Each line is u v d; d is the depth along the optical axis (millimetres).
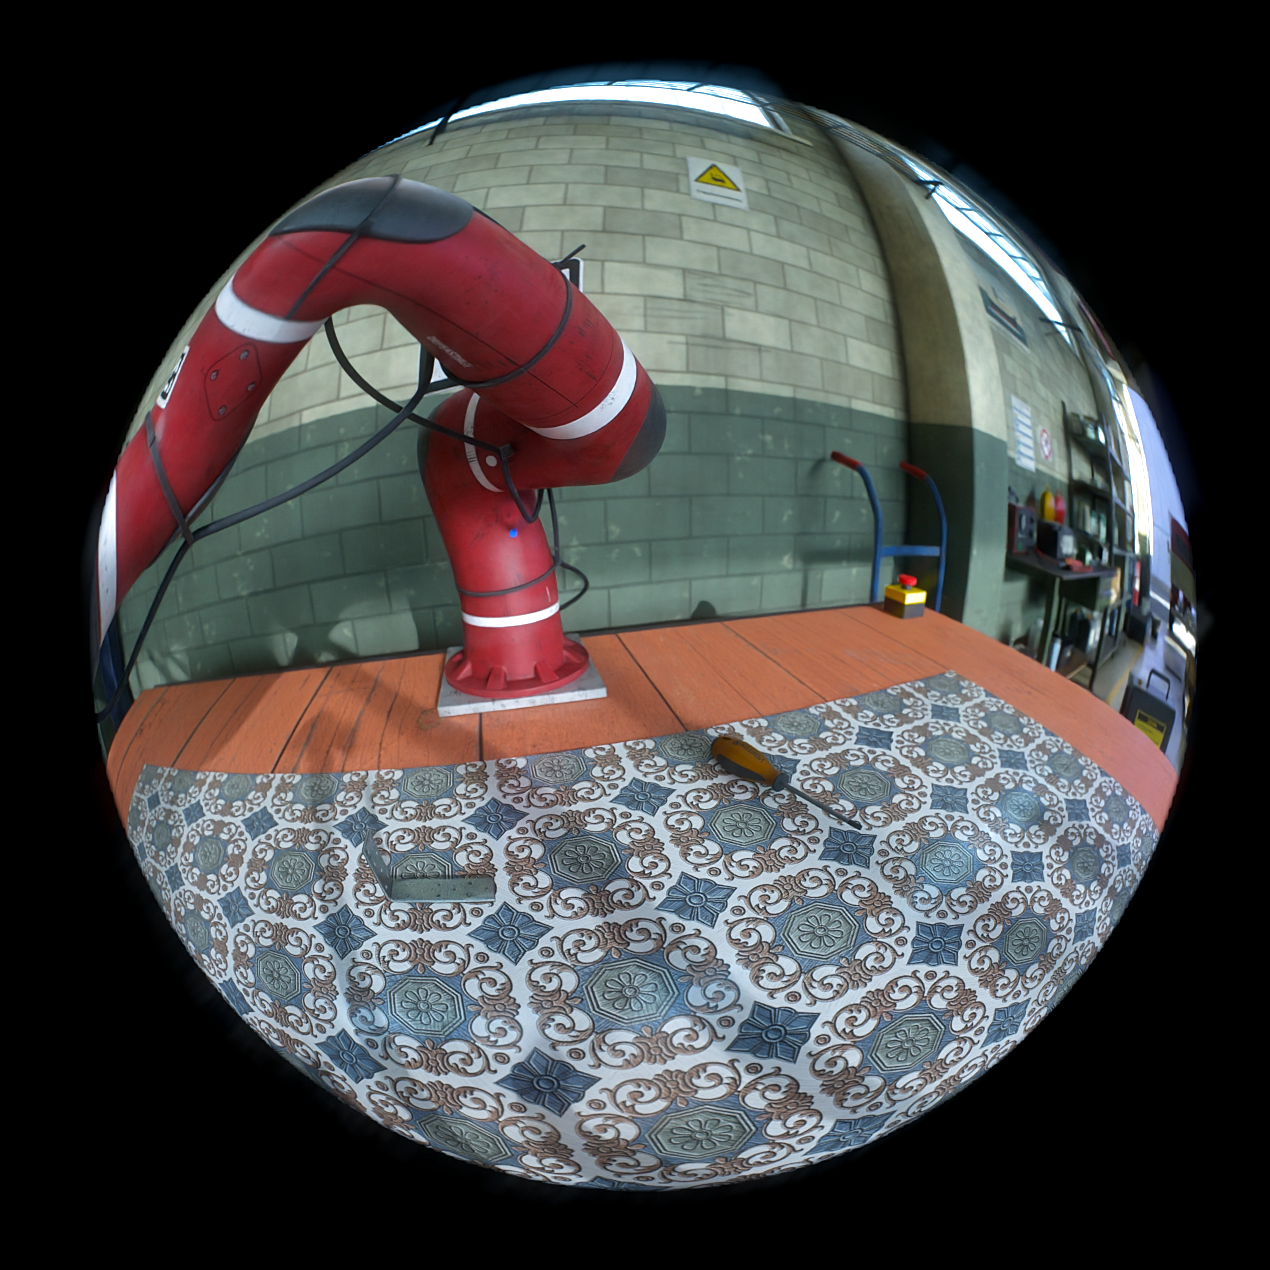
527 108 600
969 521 1426
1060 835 291
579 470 454
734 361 1332
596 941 290
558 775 483
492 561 594
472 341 210
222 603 1036
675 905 323
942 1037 149
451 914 301
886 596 971
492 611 613
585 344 273
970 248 1400
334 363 962
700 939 290
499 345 223
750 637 844
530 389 279
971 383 1233
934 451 1512
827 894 317
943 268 1054
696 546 1489
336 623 1208
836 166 1067
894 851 349
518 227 978
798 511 1563
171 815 277
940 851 335
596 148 879
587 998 241
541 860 368
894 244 1220
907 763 468
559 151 851
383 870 307
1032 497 2053
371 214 89
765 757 459
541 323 227
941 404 1403
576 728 573
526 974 256
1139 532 3877
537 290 208
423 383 274
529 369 257
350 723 563
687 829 405
